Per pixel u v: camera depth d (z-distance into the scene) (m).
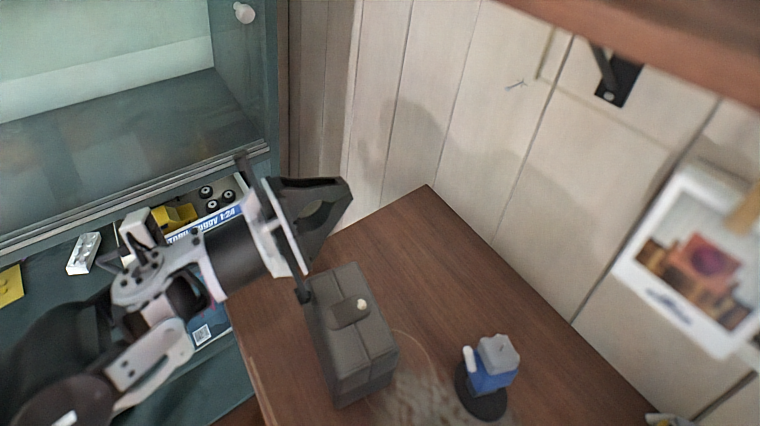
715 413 0.351
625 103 0.356
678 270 0.215
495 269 0.511
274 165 0.674
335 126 0.864
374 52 0.674
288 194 0.364
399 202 0.596
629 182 0.369
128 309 0.314
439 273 0.505
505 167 0.489
